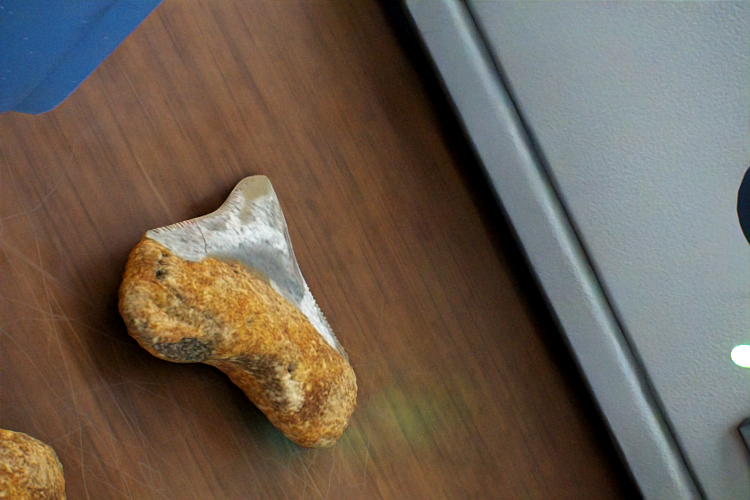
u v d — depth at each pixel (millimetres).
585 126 442
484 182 472
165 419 349
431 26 449
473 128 453
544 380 465
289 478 373
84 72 160
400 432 408
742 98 426
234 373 359
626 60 433
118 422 339
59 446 325
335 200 416
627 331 456
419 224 441
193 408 356
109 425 337
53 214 342
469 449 428
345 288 409
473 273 454
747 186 214
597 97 439
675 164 437
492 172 455
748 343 444
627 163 441
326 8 438
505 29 442
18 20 152
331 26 437
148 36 381
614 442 469
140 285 337
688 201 438
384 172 436
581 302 457
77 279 342
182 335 340
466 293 448
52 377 329
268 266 370
